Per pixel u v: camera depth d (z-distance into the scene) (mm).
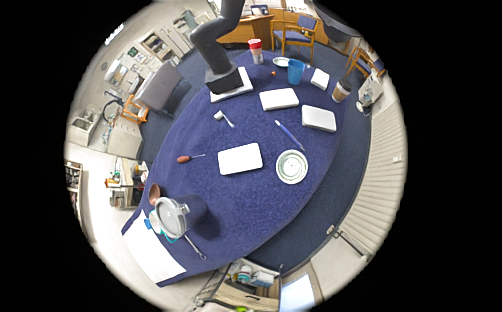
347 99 229
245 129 342
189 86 1523
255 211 284
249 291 474
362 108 551
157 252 342
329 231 537
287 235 712
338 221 542
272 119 321
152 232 409
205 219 326
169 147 444
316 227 631
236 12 87
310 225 661
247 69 396
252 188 301
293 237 686
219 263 266
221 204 320
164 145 454
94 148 564
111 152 988
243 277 444
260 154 313
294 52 1042
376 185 217
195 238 320
